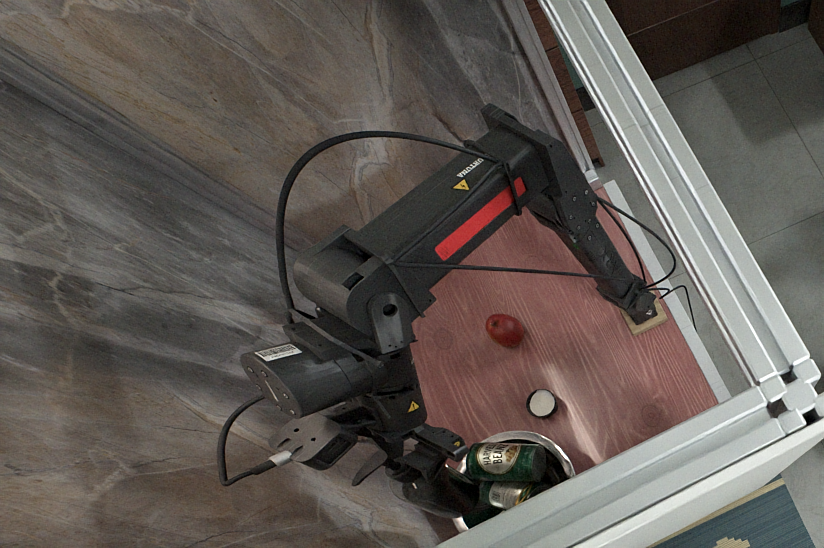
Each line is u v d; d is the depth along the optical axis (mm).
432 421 845
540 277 893
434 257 381
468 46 645
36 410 364
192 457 456
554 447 754
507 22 641
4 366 359
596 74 219
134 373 443
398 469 497
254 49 546
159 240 538
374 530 631
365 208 786
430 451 465
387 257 336
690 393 852
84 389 400
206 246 598
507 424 843
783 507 1641
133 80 522
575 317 878
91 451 383
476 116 736
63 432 373
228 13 510
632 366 861
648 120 221
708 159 1886
